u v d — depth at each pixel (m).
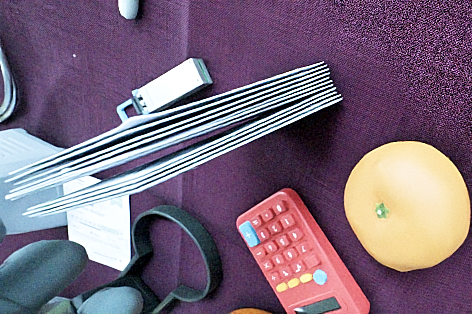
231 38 0.194
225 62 0.202
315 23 0.171
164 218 0.281
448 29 0.147
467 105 0.154
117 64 0.240
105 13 0.227
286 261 0.223
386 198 0.135
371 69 0.167
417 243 0.132
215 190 0.244
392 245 0.136
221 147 0.101
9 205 0.278
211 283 0.265
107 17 0.228
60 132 0.296
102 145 0.091
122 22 0.224
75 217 0.312
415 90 0.162
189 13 0.200
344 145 0.188
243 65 0.197
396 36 0.157
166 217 0.279
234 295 0.277
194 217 0.264
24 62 0.279
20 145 0.292
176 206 0.268
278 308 0.260
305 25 0.173
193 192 0.255
